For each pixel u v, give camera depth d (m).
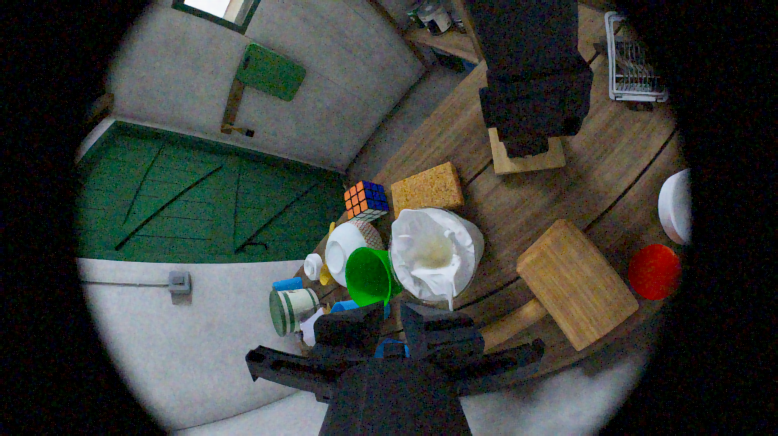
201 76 0.595
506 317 0.156
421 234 0.147
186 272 0.424
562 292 0.105
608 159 0.108
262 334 0.525
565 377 0.099
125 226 0.323
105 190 0.277
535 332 0.146
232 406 0.277
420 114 1.273
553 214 0.155
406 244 0.152
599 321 0.074
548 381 0.113
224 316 0.467
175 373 0.222
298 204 1.226
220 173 0.884
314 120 1.252
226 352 0.390
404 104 1.393
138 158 0.457
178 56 0.431
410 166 0.305
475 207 0.225
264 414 0.281
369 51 0.979
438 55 1.031
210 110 0.774
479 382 0.056
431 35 0.756
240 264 0.641
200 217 0.659
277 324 0.397
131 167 0.412
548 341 0.132
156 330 0.253
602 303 0.076
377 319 0.115
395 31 0.909
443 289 0.119
